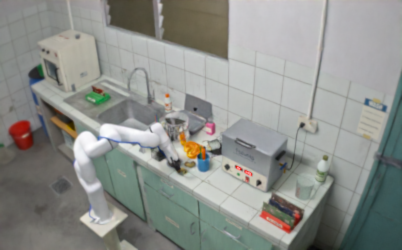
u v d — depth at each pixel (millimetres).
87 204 2979
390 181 1795
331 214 2190
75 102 2850
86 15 3009
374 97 1633
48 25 3608
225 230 1980
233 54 2120
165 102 2629
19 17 3264
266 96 2106
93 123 2569
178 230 2391
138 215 2751
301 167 2128
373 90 1620
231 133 1934
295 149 2148
